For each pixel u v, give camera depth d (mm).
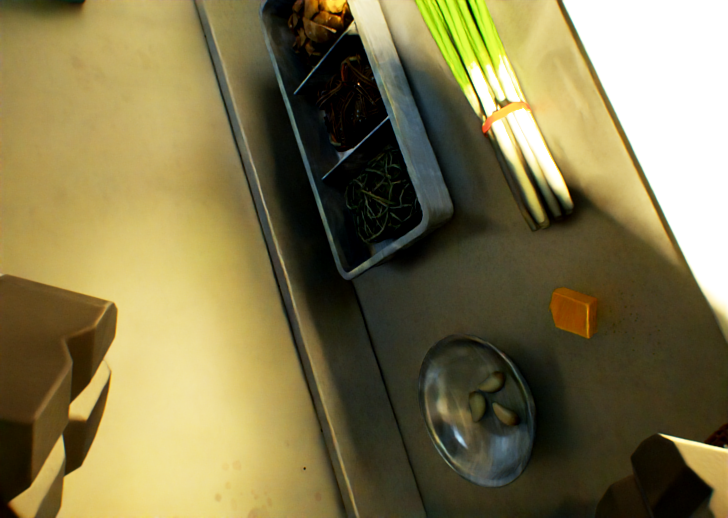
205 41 744
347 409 649
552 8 481
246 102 721
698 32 390
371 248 672
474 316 576
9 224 554
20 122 591
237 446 592
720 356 415
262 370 633
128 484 531
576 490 512
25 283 56
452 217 583
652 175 421
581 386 498
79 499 508
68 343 53
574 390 503
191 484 558
